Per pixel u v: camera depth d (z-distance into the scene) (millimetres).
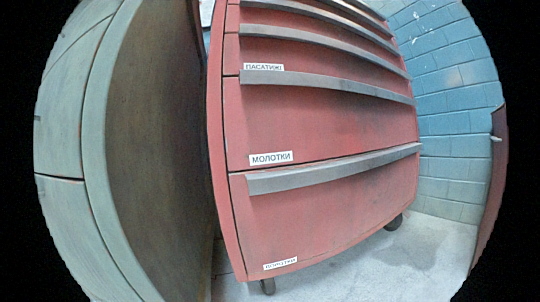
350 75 300
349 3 333
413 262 225
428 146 462
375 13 354
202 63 602
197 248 299
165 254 143
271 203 247
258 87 244
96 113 61
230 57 232
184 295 129
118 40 62
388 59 362
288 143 256
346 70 297
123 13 58
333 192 280
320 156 272
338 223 285
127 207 83
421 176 502
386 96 291
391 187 341
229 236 226
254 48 243
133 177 123
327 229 277
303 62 268
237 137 234
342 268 355
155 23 136
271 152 248
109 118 72
